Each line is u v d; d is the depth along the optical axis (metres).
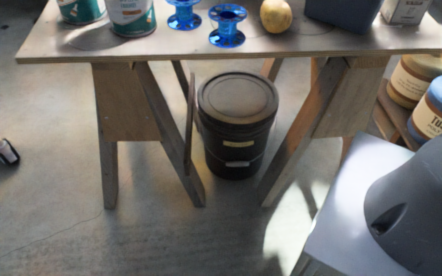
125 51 0.704
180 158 1.038
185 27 0.780
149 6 0.714
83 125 1.556
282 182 1.165
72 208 1.259
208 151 1.303
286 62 1.959
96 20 0.779
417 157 0.561
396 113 1.507
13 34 2.067
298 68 1.922
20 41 2.016
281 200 1.314
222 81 1.238
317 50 0.732
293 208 1.291
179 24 0.780
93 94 1.708
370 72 0.805
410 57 1.411
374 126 1.616
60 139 1.492
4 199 1.276
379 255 0.613
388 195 0.613
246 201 1.305
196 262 1.135
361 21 0.757
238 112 1.126
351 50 0.739
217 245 1.178
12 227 1.199
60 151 1.445
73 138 1.499
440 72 1.348
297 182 1.375
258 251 1.168
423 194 0.533
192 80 1.354
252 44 0.739
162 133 0.944
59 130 1.529
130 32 0.728
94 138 1.503
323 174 1.408
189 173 1.102
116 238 1.184
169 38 0.745
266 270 1.124
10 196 1.285
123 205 1.275
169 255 1.148
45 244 1.160
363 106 0.896
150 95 0.842
